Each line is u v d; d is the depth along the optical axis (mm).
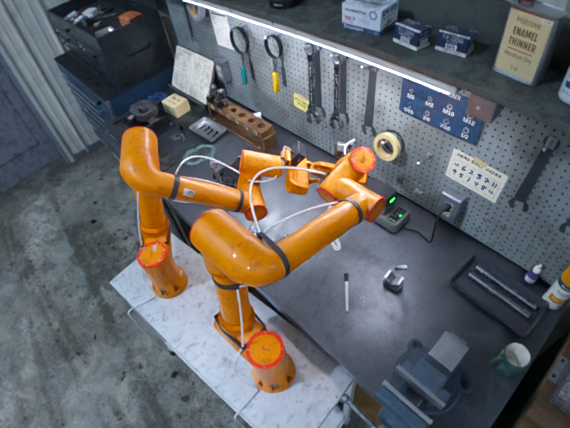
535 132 1001
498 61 853
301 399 1206
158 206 1362
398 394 941
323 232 925
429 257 1417
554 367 1102
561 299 1167
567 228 1092
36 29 2754
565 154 969
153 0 2249
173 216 2187
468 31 914
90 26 2427
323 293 1373
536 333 1182
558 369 1097
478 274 1342
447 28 933
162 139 2083
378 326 1269
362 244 1490
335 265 1442
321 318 1312
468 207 1361
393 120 1389
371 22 1023
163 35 2310
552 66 868
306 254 890
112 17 2484
